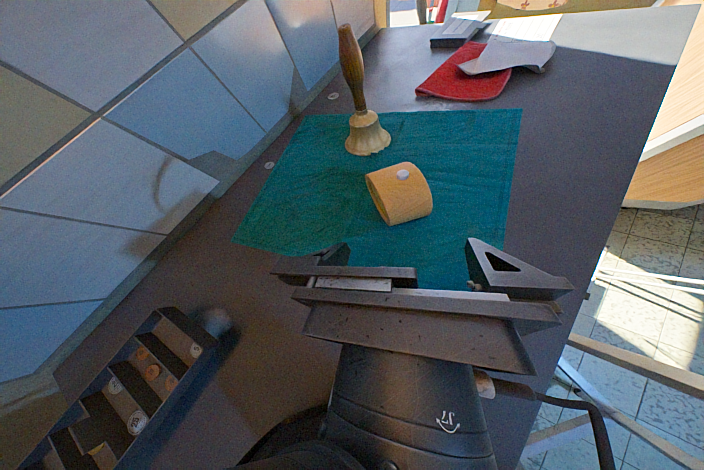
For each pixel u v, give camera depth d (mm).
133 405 195
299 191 307
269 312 240
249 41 261
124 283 294
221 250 297
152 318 218
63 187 199
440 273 211
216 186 331
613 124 233
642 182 662
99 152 206
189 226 334
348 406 58
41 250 210
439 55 362
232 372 222
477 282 108
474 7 892
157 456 206
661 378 334
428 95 322
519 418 156
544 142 245
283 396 200
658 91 236
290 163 338
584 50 288
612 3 947
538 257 197
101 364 266
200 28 218
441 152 273
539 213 213
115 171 223
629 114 234
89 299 269
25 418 286
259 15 255
